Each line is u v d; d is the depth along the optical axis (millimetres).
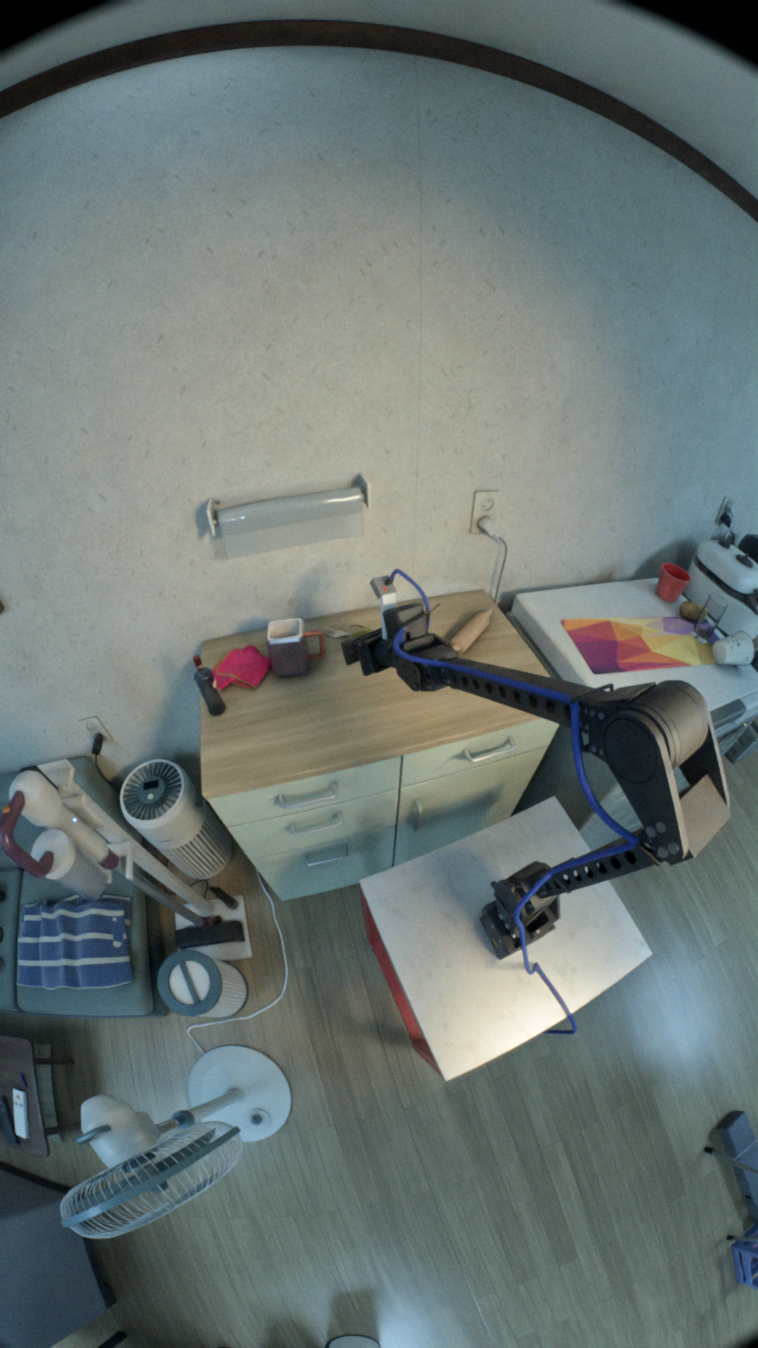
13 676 924
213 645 1032
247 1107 889
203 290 474
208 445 708
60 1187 515
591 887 711
